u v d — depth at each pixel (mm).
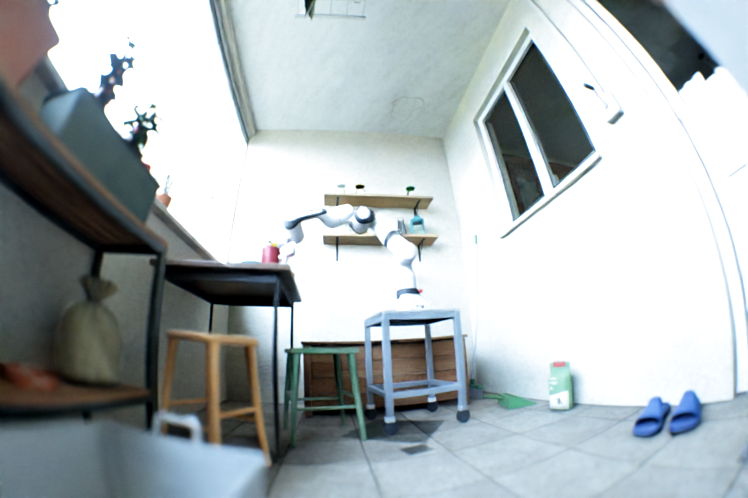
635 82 788
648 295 811
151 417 566
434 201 2781
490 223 2145
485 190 2215
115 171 525
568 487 423
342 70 2231
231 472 340
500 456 736
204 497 307
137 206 640
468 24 1796
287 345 2123
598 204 1108
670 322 686
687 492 166
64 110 331
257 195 2546
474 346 2011
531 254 1640
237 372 1981
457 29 1848
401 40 1967
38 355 385
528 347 1597
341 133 2932
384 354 1279
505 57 1759
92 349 439
